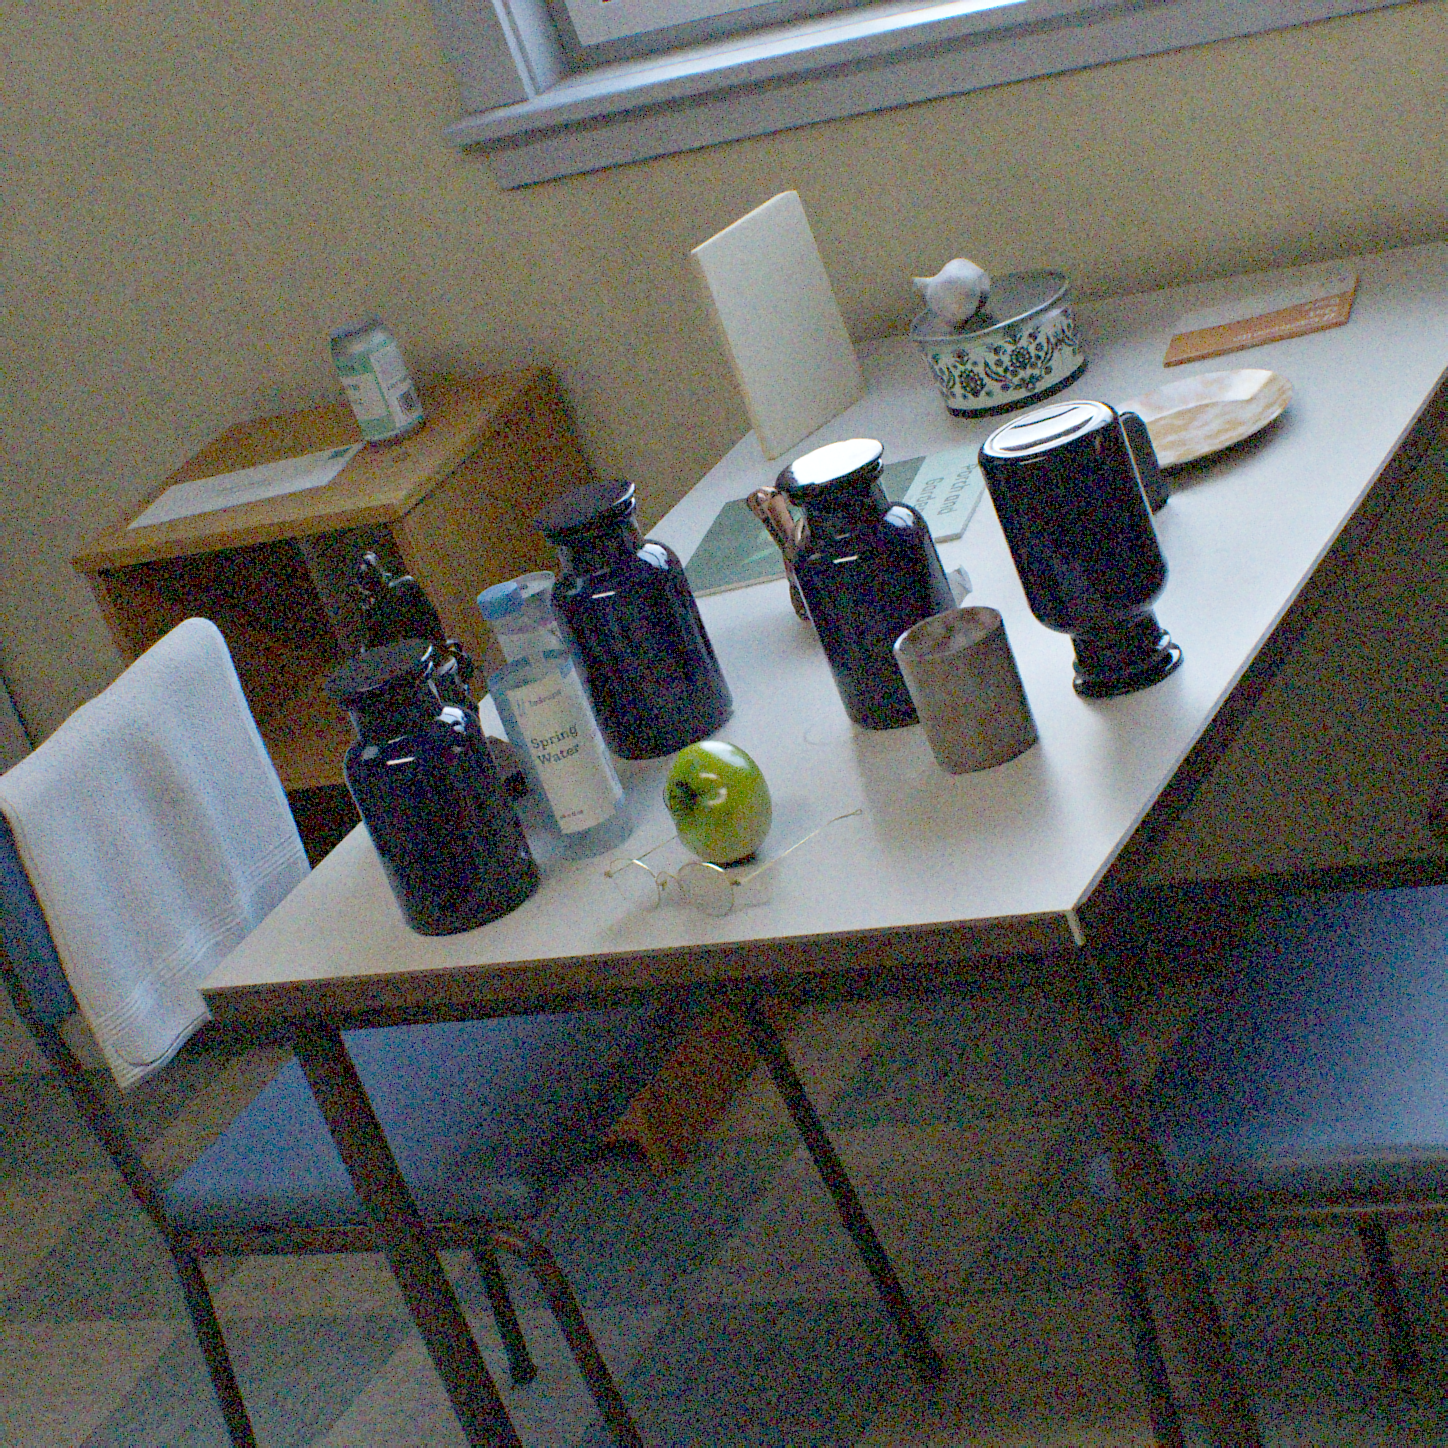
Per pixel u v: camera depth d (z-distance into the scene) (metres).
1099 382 3.625
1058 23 3.742
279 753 4.235
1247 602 3.049
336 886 3.163
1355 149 3.688
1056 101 3.798
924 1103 4.146
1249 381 3.443
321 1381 4.044
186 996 3.473
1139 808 2.785
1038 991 4.285
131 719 3.469
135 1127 4.764
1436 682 3.919
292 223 4.253
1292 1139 2.855
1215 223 3.787
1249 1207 2.872
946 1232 3.890
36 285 4.446
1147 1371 2.977
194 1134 4.690
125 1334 4.284
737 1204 4.087
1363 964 3.054
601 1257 4.083
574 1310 3.249
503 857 2.986
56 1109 4.892
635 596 3.125
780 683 3.229
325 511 3.960
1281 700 4.006
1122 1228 2.932
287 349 4.336
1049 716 2.983
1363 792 4.015
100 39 4.247
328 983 3.003
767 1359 3.788
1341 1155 2.817
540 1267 3.234
